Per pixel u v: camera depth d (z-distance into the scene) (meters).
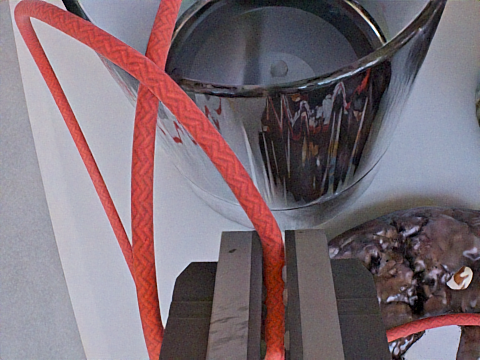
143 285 0.099
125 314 0.217
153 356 0.106
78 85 0.239
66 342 0.956
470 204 0.215
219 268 0.098
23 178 1.026
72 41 0.244
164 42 0.100
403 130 0.223
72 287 0.224
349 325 0.090
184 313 0.095
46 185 0.235
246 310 0.088
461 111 0.223
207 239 0.220
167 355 0.086
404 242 0.200
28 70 0.244
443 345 0.186
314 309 0.088
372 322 0.091
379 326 0.090
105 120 0.234
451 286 0.191
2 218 1.013
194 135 0.096
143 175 0.096
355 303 0.095
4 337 0.966
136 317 0.216
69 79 0.240
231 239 0.106
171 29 0.102
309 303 0.089
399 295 0.190
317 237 0.105
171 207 0.224
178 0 0.106
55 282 0.980
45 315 0.969
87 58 0.241
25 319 0.970
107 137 0.233
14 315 0.973
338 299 0.096
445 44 0.229
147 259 0.098
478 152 0.218
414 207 0.216
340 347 0.080
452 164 0.218
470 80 0.225
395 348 0.186
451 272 0.192
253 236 0.106
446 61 0.228
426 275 0.192
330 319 0.085
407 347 0.187
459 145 0.220
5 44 1.090
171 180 0.227
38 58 0.160
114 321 0.217
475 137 0.220
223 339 0.083
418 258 0.193
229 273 0.097
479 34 0.229
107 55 0.098
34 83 0.242
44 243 0.996
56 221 0.231
